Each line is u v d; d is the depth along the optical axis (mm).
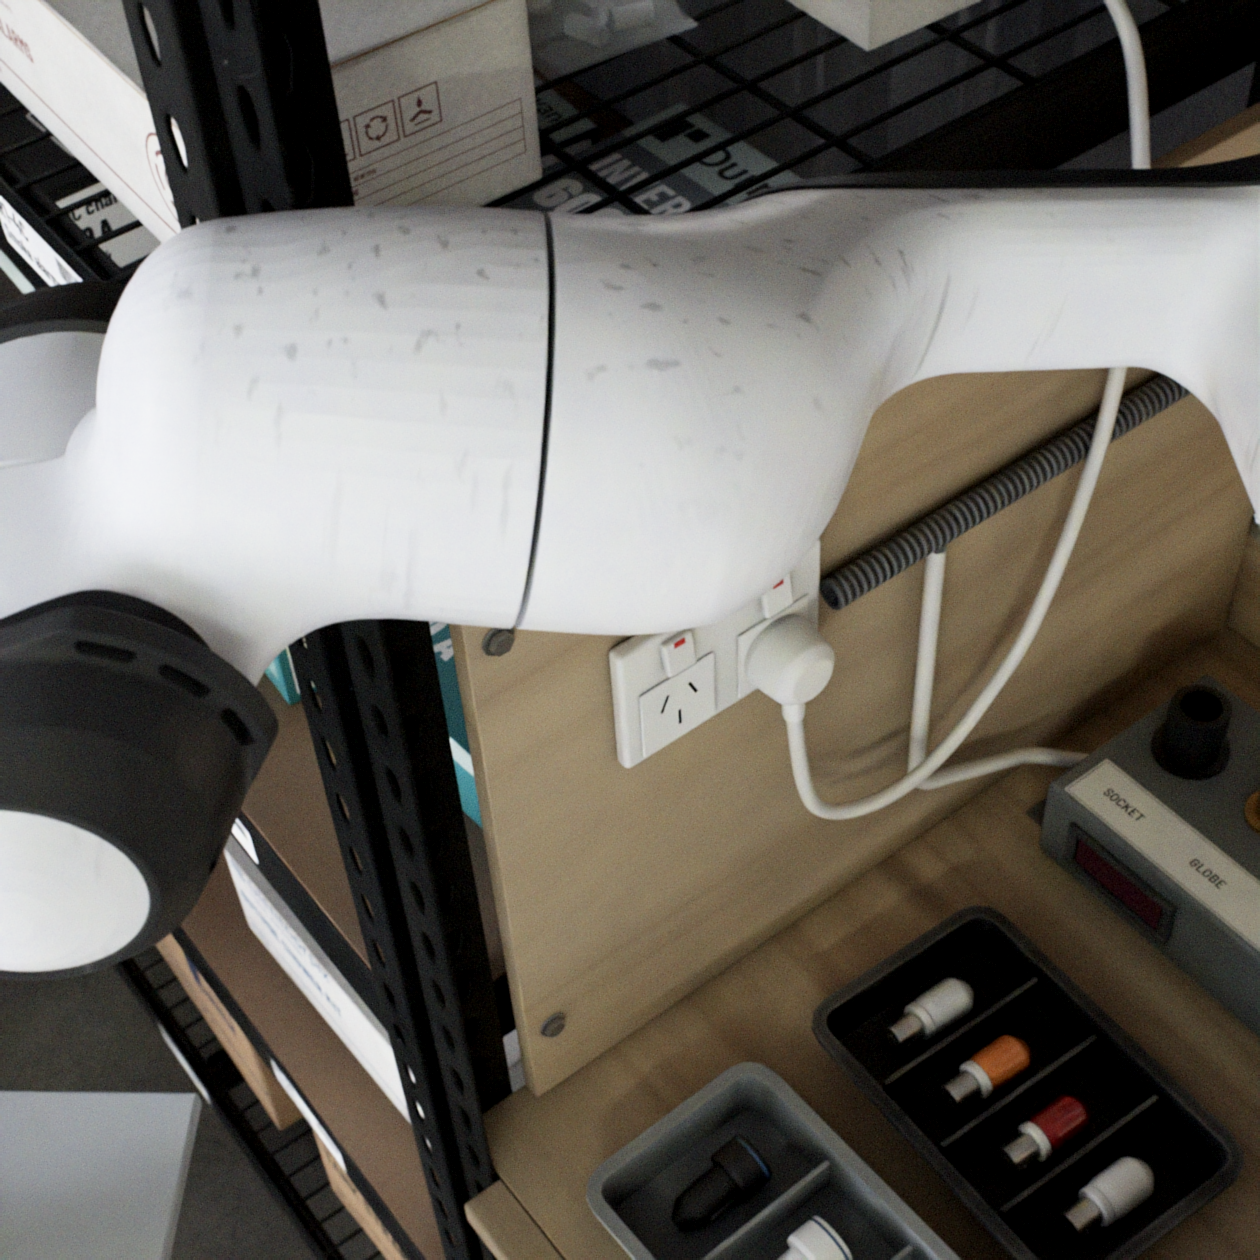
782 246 513
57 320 570
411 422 466
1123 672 1193
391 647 780
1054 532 1035
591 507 477
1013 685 1110
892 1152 1015
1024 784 1172
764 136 1969
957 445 926
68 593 484
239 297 470
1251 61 961
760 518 490
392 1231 1404
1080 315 595
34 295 587
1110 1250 970
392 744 773
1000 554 1013
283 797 1120
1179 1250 971
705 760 951
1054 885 1122
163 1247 989
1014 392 930
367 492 472
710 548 489
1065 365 614
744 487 483
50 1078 2135
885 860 1140
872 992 1054
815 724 997
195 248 482
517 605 499
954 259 565
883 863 1139
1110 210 580
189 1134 1033
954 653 1045
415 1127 1125
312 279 472
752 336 484
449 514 475
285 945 1462
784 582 878
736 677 907
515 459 470
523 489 473
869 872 1135
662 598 500
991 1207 988
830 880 1111
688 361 476
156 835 488
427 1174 1166
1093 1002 1034
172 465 473
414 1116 1111
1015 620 1066
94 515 499
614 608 502
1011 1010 1052
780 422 484
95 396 547
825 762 1027
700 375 476
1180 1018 1059
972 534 983
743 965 1097
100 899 491
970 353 598
